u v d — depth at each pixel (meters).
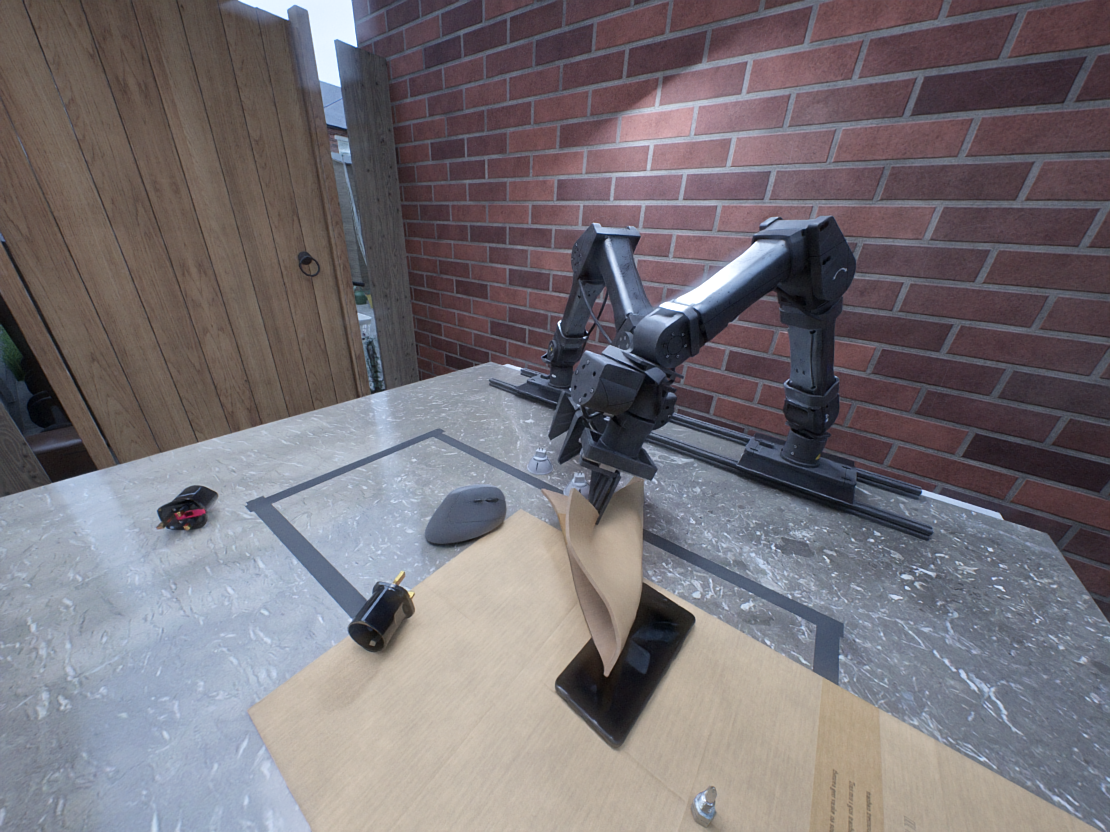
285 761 0.298
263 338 1.520
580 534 0.457
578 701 0.341
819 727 0.342
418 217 1.740
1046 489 0.810
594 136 1.150
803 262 0.480
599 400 0.447
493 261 1.551
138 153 1.126
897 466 0.956
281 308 1.538
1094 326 0.705
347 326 1.741
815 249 0.468
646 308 0.620
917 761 0.322
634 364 0.463
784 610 0.459
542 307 1.475
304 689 0.345
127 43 1.051
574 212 1.268
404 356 2.045
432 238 1.728
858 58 0.778
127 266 1.183
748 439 0.836
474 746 0.314
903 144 0.779
